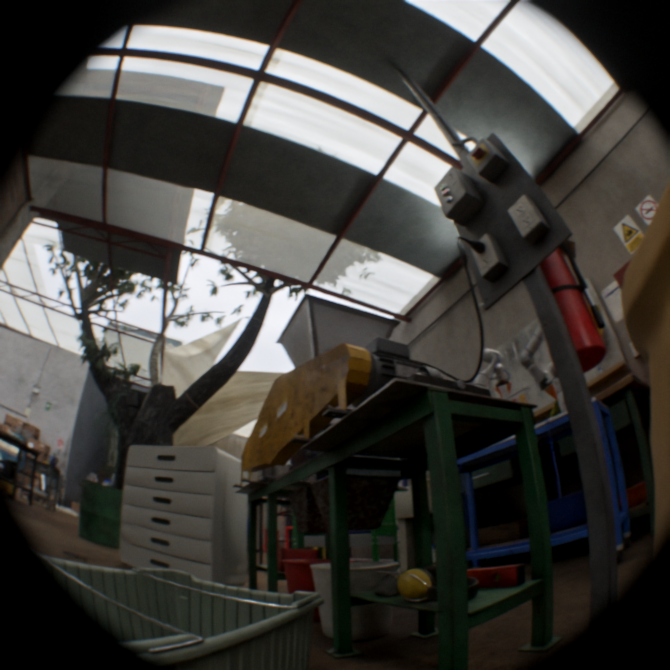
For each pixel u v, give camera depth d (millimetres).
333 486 887
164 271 5311
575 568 1055
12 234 2388
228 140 2623
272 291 6175
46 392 7173
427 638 689
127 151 2518
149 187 4296
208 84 3100
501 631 602
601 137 2075
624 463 1623
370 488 1030
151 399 5142
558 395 1492
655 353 196
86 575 359
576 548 1592
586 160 2278
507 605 439
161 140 2518
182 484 1736
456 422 802
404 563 2666
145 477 1815
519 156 2658
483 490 2311
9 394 6298
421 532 914
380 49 1949
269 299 6118
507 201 896
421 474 1025
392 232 3577
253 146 2700
